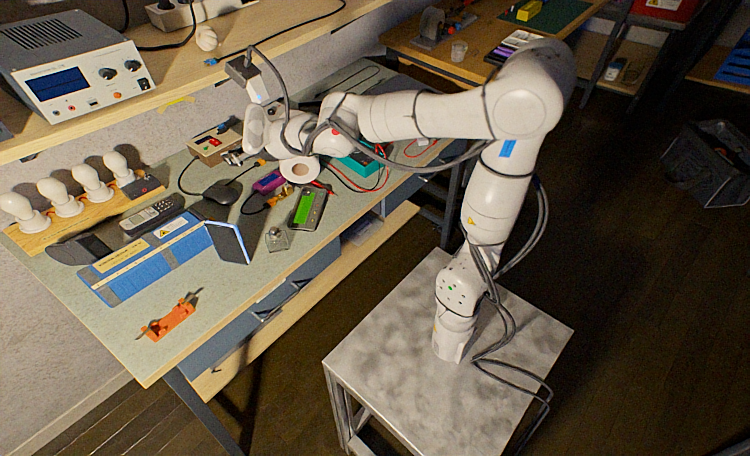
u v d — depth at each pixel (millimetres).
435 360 1044
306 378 1702
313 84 1662
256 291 1025
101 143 1205
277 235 1065
